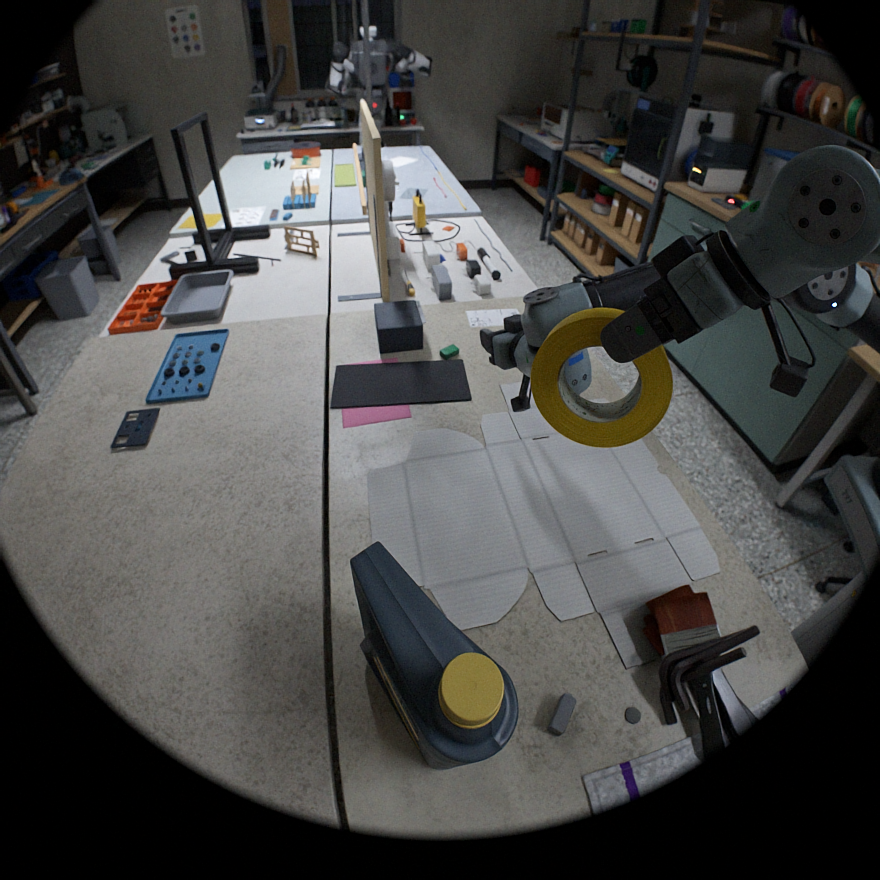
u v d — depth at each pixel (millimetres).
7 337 1748
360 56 2812
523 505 704
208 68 3457
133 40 3157
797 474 1448
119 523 646
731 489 1623
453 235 1669
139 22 3085
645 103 2228
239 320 1164
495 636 544
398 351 1030
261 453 780
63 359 2174
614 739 440
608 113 2863
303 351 1028
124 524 645
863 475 684
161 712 437
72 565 577
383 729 453
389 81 3638
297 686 486
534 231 3714
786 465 1649
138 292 1274
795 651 495
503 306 1214
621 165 2718
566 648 530
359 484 734
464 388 928
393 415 865
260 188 2063
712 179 1909
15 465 712
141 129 3570
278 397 900
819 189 243
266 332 1087
